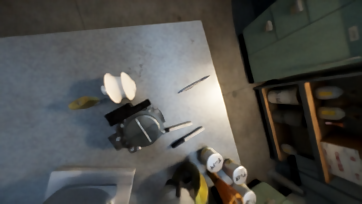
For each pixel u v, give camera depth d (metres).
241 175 0.273
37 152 0.201
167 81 0.272
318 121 1.003
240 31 1.420
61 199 0.175
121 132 0.186
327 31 0.714
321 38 0.746
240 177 0.273
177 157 0.275
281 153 1.426
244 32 1.259
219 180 0.252
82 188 0.201
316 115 0.997
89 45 0.227
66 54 0.216
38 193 0.201
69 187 0.197
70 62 0.217
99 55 0.231
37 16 0.857
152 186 0.257
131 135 0.178
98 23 0.972
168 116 0.271
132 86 0.198
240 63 1.411
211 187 0.300
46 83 0.206
